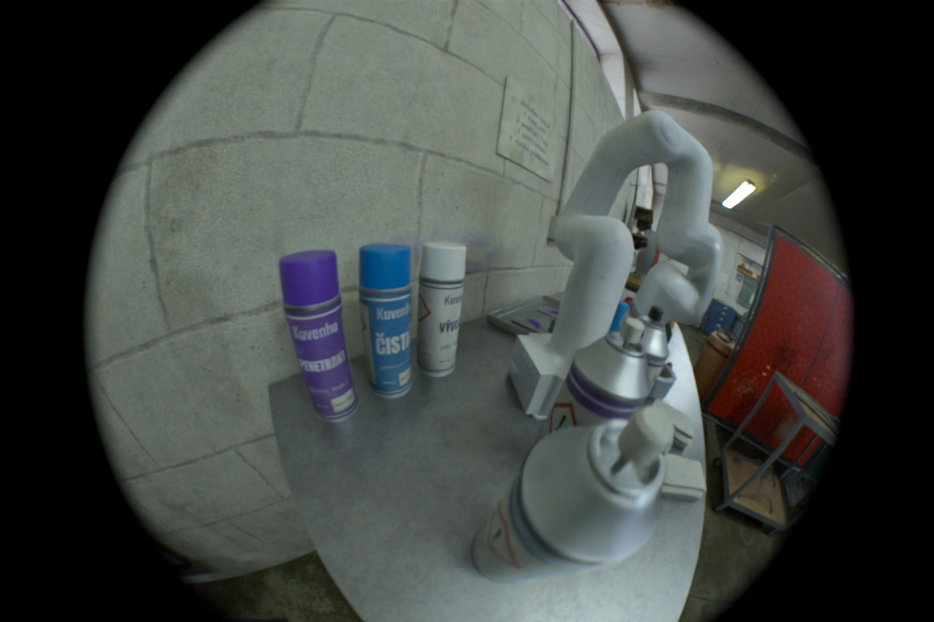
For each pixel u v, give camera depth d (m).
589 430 0.071
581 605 0.075
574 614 0.068
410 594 0.091
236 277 0.199
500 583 0.102
